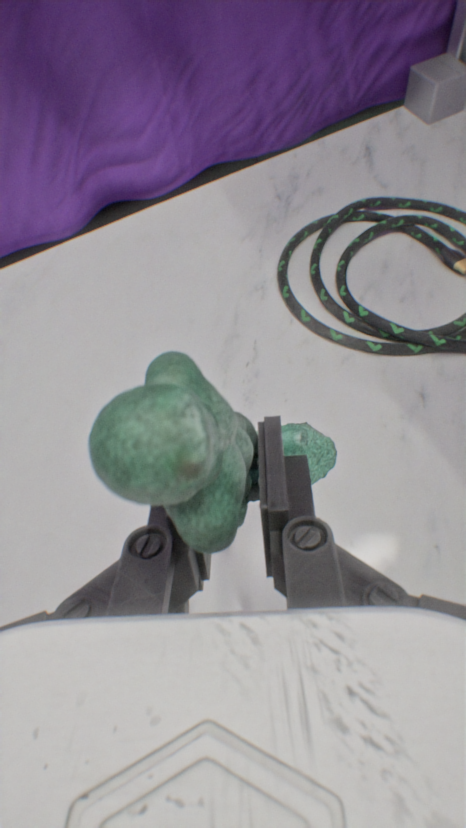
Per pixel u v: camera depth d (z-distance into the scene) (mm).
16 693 85
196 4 350
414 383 322
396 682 81
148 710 80
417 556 269
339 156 441
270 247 392
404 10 413
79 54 339
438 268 367
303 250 388
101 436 64
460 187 408
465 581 261
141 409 63
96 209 429
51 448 321
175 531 132
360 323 340
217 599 267
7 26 298
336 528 281
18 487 310
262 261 386
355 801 69
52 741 78
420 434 304
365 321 340
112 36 332
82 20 323
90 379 345
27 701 84
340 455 302
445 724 76
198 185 638
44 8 312
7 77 315
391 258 376
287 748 74
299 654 85
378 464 297
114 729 79
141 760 76
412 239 384
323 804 69
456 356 329
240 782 72
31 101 334
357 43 418
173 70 369
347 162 436
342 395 322
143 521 292
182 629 91
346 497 289
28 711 82
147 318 367
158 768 74
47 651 90
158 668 86
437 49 450
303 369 334
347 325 349
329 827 67
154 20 337
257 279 377
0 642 93
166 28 346
